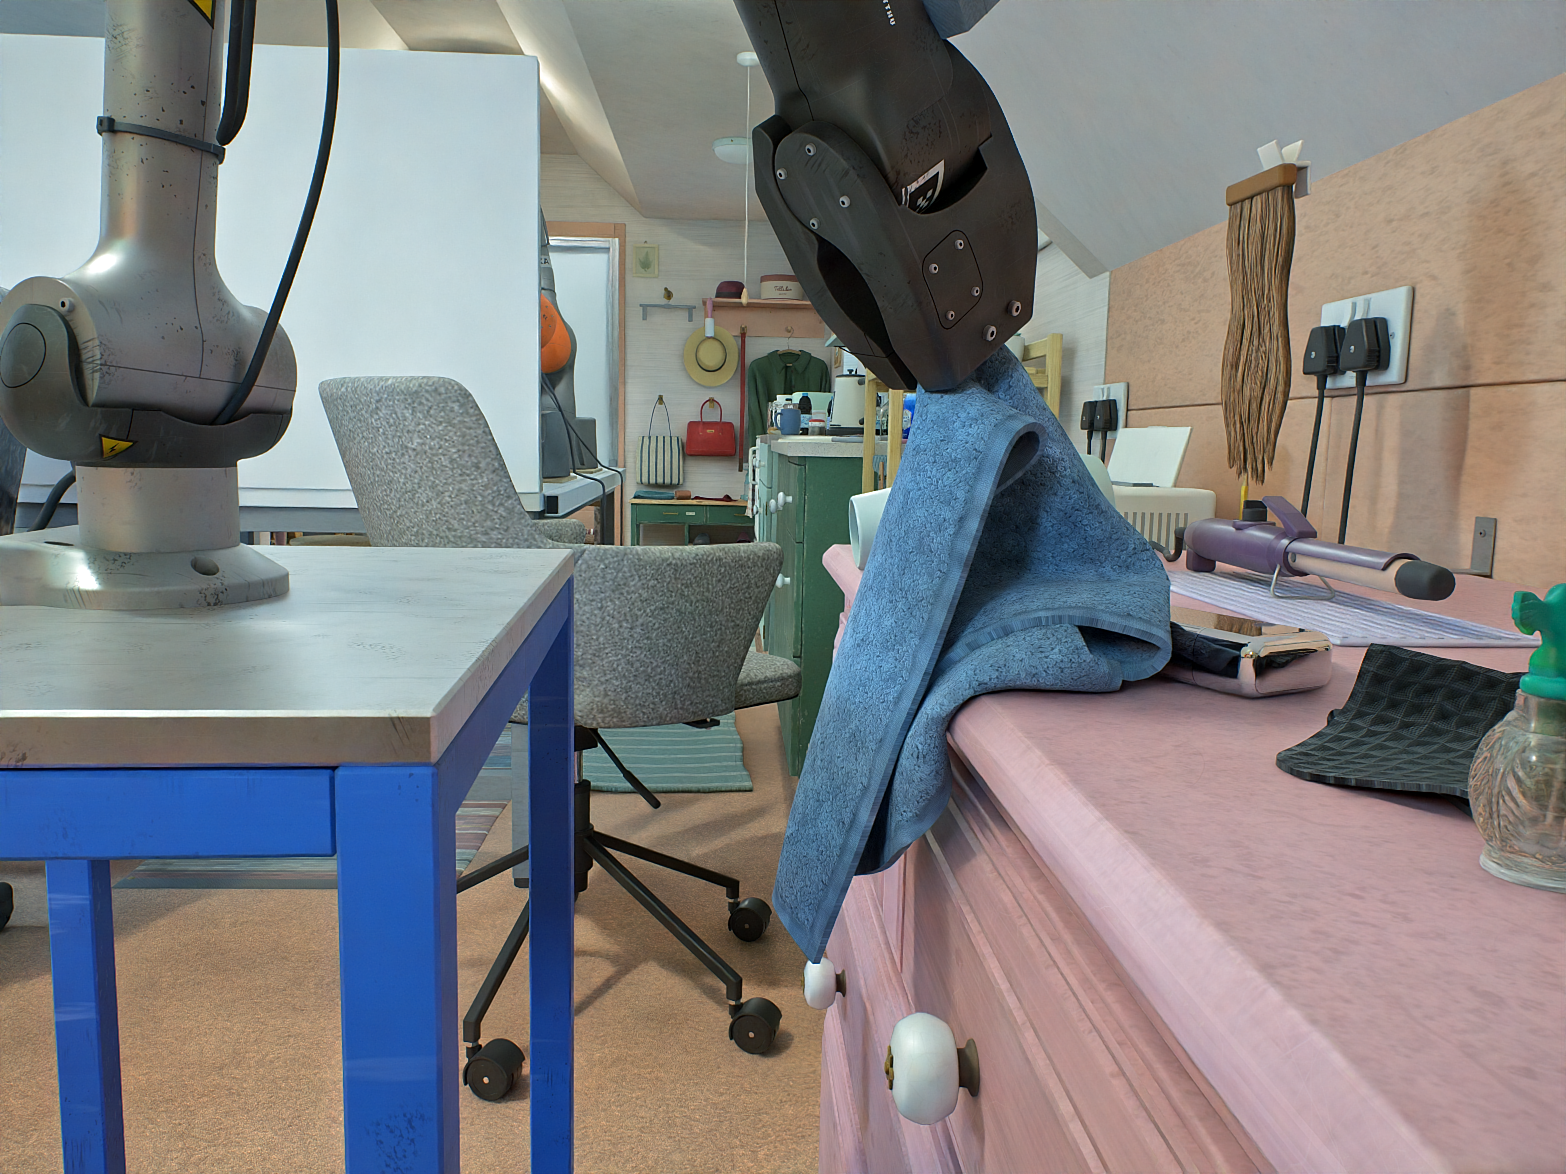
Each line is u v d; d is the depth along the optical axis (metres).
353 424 1.499
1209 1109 0.268
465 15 4.677
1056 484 0.521
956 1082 0.416
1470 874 0.272
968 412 0.477
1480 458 0.968
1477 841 0.296
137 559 0.494
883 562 0.508
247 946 1.960
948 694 0.454
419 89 2.026
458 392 1.395
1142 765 0.360
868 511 0.860
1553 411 0.883
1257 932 0.237
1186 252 1.600
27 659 0.376
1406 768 0.341
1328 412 1.217
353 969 0.326
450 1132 0.347
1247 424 0.993
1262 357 0.966
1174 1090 0.276
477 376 2.094
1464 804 0.318
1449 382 1.011
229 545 0.527
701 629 1.601
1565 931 0.241
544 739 0.764
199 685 0.344
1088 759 0.365
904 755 0.473
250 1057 1.615
